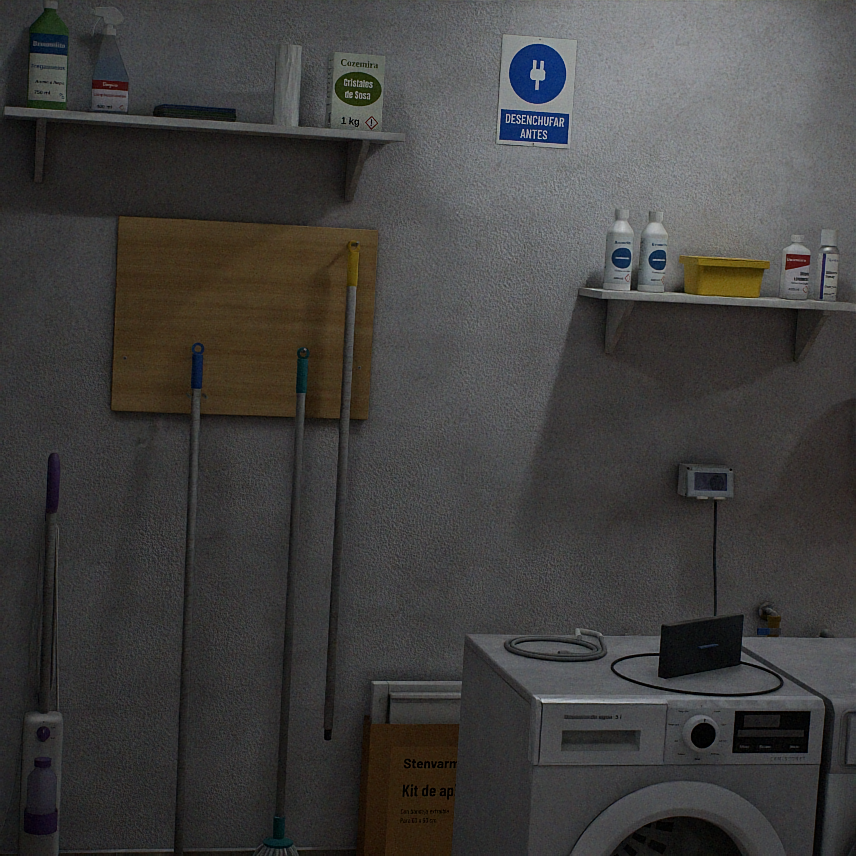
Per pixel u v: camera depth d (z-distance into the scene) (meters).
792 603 5.561
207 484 5.166
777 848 3.993
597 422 5.377
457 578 5.342
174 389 5.102
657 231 5.231
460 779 4.463
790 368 5.479
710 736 3.952
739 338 5.437
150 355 5.079
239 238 5.094
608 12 5.253
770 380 5.471
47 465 5.072
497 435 5.320
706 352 5.421
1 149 4.958
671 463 5.436
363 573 5.284
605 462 5.395
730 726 3.984
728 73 5.344
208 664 5.222
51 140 4.982
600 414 5.376
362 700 5.323
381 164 5.169
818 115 5.413
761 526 5.514
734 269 5.234
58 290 5.028
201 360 5.079
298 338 5.156
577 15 5.236
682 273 5.380
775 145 5.396
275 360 5.150
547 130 5.251
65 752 5.166
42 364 5.040
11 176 4.971
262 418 5.178
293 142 5.113
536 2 5.209
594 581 5.427
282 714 5.177
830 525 5.559
